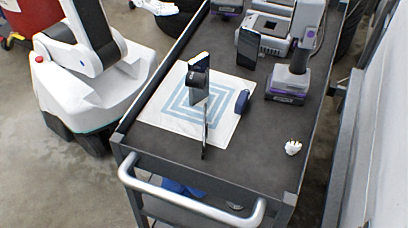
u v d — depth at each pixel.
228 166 0.852
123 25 2.551
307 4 0.755
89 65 1.518
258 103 0.983
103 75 1.795
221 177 0.833
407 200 0.698
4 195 1.700
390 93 1.093
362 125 1.357
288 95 0.953
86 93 1.608
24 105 2.060
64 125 1.745
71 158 1.834
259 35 0.961
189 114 0.954
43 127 1.960
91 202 1.680
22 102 2.074
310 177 1.776
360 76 1.705
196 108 0.968
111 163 1.816
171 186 1.151
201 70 0.897
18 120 1.989
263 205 0.762
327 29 1.195
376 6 2.588
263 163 0.859
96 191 1.716
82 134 1.660
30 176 1.766
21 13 2.035
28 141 1.900
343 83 2.198
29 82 2.178
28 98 2.095
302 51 0.861
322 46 1.140
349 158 1.382
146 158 0.849
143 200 1.171
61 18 2.167
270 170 0.846
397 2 1.433
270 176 0.836
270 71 1.066
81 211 1.652
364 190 1.037
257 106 0.976
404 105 0.913
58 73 1.687
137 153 0.848
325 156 1.856
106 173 1.779
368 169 1.067
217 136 0.908
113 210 1.655
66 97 1.591
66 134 1.786
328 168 1.811
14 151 1.859
